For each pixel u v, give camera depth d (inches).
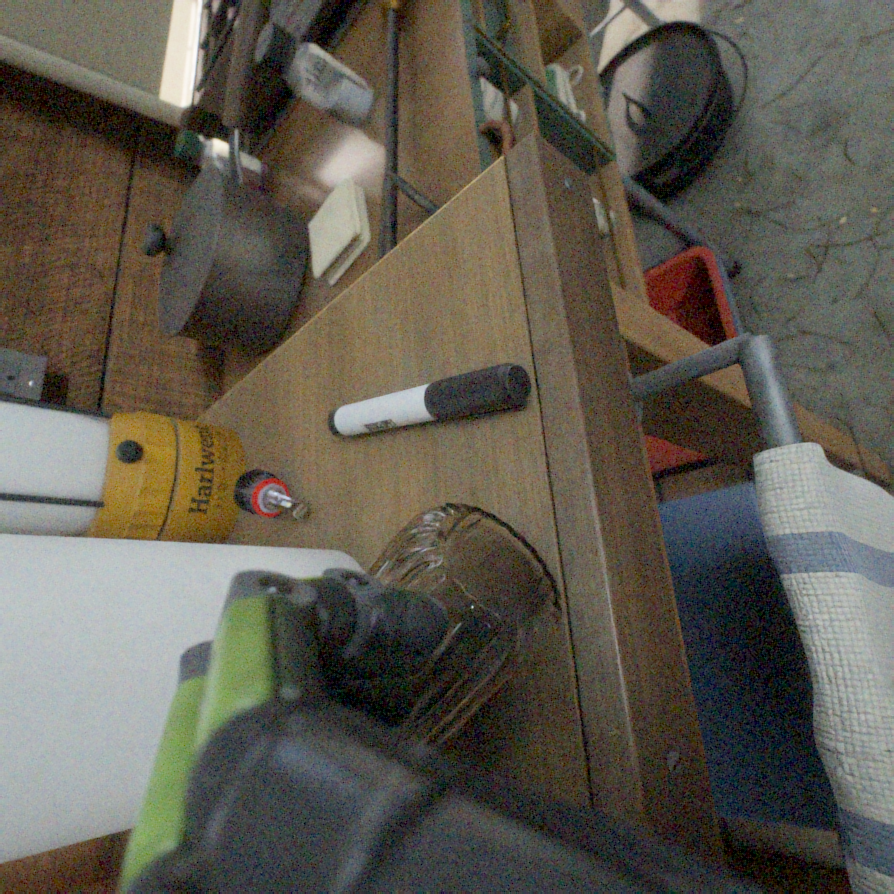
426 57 17.93
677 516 24.86
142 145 30.85
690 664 23.28
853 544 9.14
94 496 14.74
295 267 21.38
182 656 3.91
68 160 27.83
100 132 29.38
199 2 28.64
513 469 9.11
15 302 24.48
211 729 2.30
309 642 3.00
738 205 42.67
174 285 20.61
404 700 5.28
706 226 44.44
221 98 26.01
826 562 8.35
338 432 12.39
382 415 11.00
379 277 13.18
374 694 5.20
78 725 7.26
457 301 10.88
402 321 12.16
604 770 7.09
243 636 2.82
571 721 7.58
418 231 12.28
